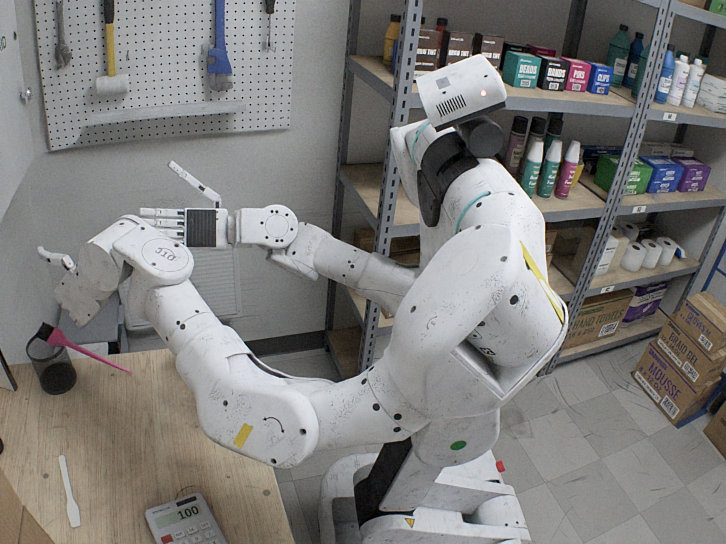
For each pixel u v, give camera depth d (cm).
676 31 195.1
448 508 134.0
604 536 156.5
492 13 167.5
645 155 212.8
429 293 49.5
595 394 218.5
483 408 50.5
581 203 176.7
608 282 207.2
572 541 155.7
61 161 149.1
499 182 57.7
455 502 132.3
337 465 139.7
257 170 175.4
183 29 138.1
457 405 49.4
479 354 54.8
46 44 125.0
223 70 145.4
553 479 179.5
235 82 153.0
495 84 54.9
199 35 140.8
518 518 127.6
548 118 200.9
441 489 126.6
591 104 147.8
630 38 190.3
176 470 77.5
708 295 196.6
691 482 174.4
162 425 84.8
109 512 68.4
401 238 194.7
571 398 216.1
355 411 50.8
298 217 191.5
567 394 218.2
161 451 80.1
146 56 138.8
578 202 177.1
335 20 153.7
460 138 67.9
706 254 224.5
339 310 224.6
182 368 60.1
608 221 181.4
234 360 60.1
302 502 166.7
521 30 174.6
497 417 82.6
